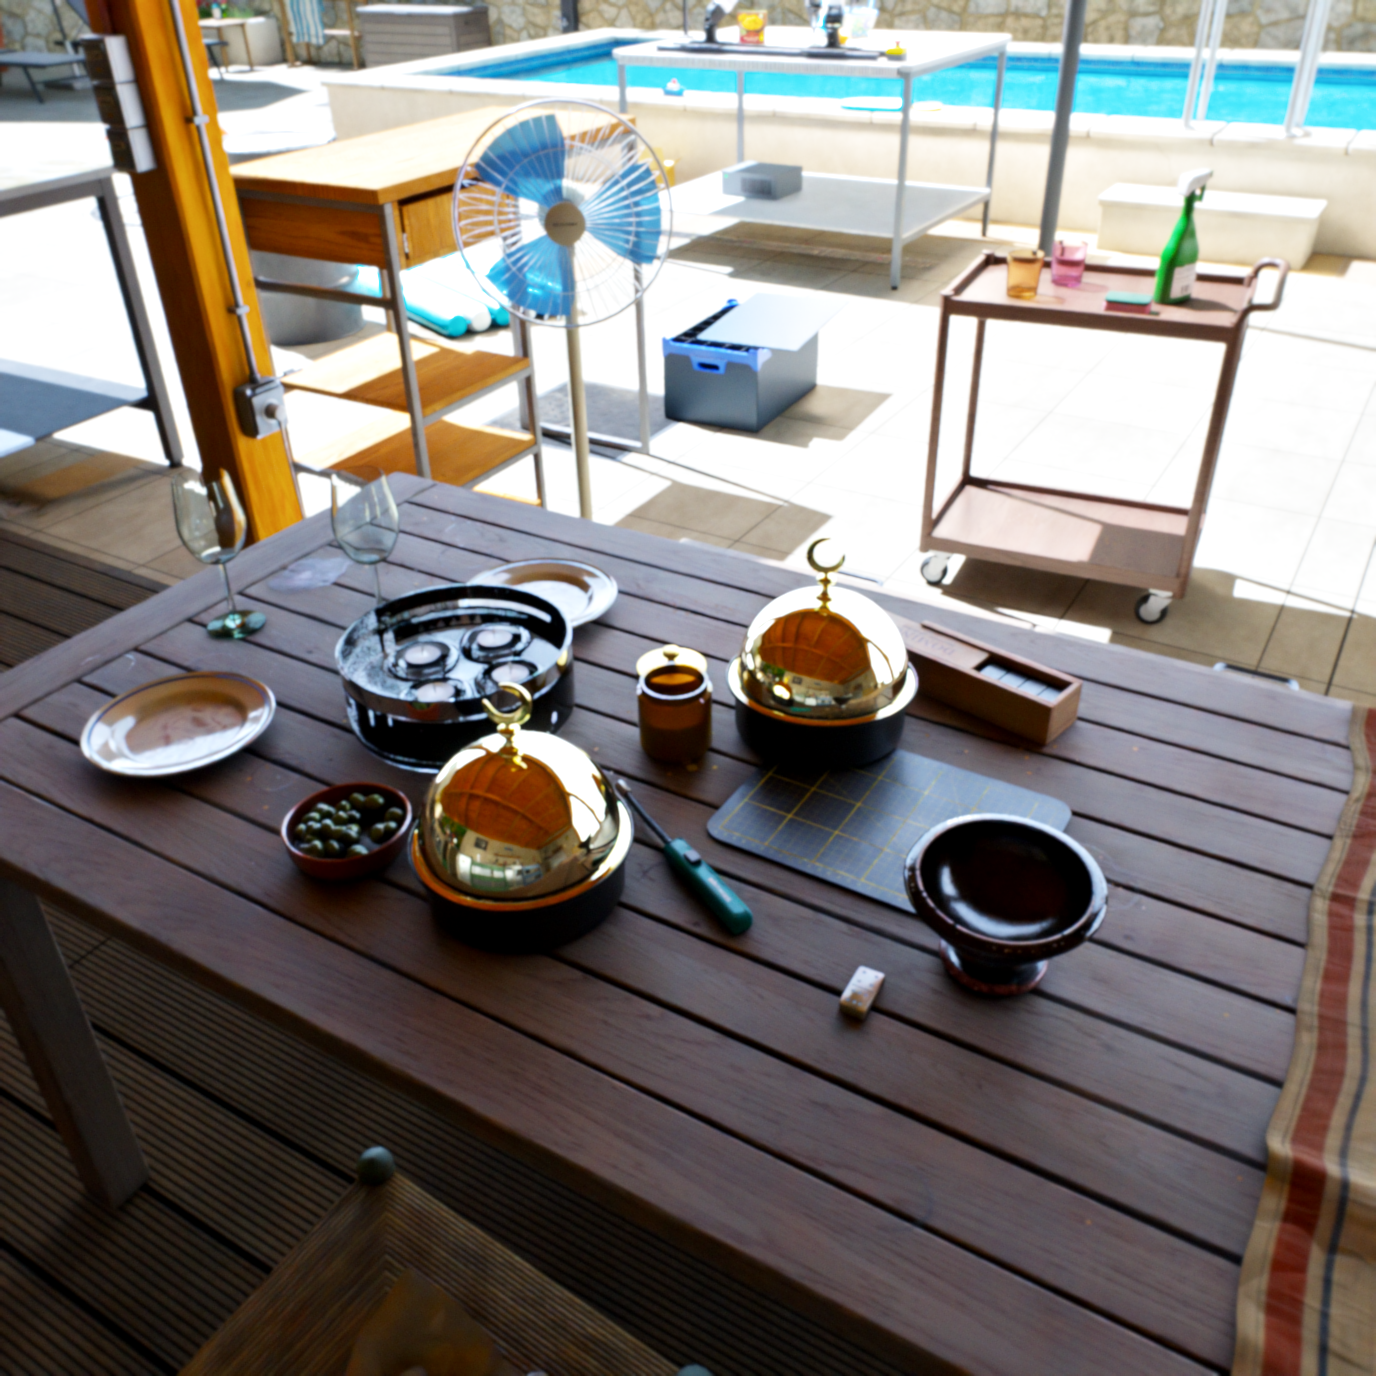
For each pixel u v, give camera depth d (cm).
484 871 102.5
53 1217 171.5
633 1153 90.2
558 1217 169.7
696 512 358.5
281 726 137.7
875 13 574.6
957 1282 81.3
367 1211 120.9
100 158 874.1
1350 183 561.5
